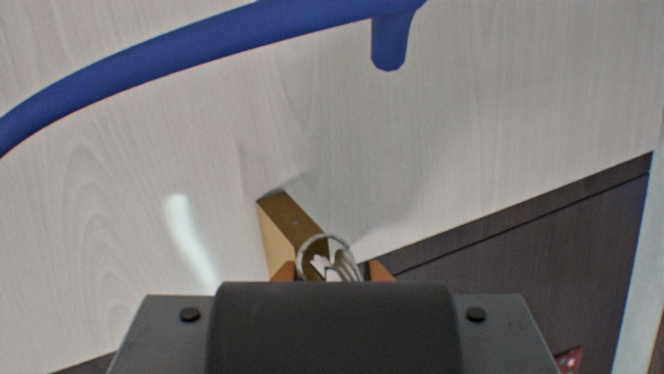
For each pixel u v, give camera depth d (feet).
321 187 1.010
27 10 0.722
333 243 1.067
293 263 0.867
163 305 0.632
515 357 0.547
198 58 0.204
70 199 0.843
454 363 0.475
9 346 0.890
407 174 1.074
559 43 1.101
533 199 1.241
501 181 1.178
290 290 0.526
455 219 1.166
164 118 0.854
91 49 0.775
